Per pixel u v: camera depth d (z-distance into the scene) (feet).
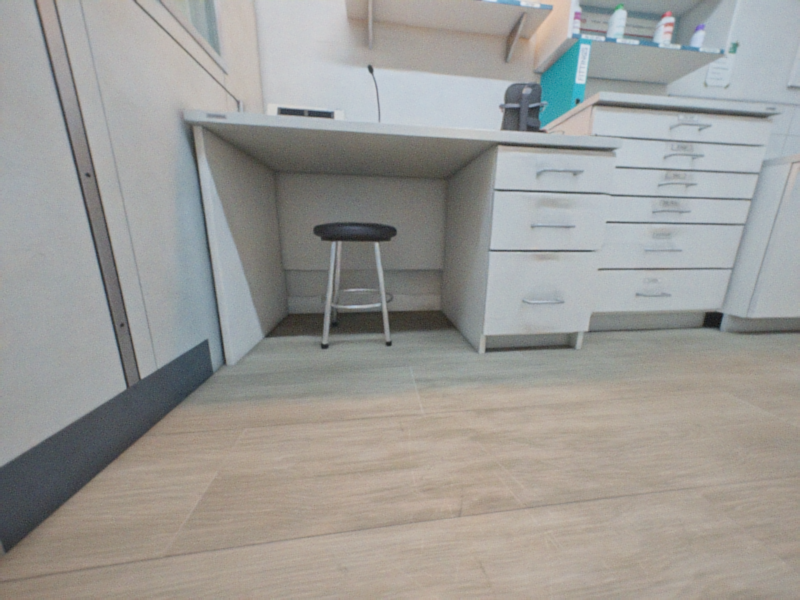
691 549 1.196
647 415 2.078
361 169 3.743
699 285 3.792
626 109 3.135
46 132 1.306
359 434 1.833
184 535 1.219
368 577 1.077
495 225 2.748
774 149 5.108
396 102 4.118
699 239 3.634
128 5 1.757
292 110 3.457
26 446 1.219
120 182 1.674
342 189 4.124
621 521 1.304
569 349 3.263
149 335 1.869
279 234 4.137
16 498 1.183
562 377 2.612
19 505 1.193
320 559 1.133
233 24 3.073
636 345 3.417
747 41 4.641
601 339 3.599
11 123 1.184
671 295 3.621
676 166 3.368
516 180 2.680
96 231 1.521
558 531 1.253
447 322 4.206
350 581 1.064
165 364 2.005
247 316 3.068
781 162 3.391
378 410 2.084
